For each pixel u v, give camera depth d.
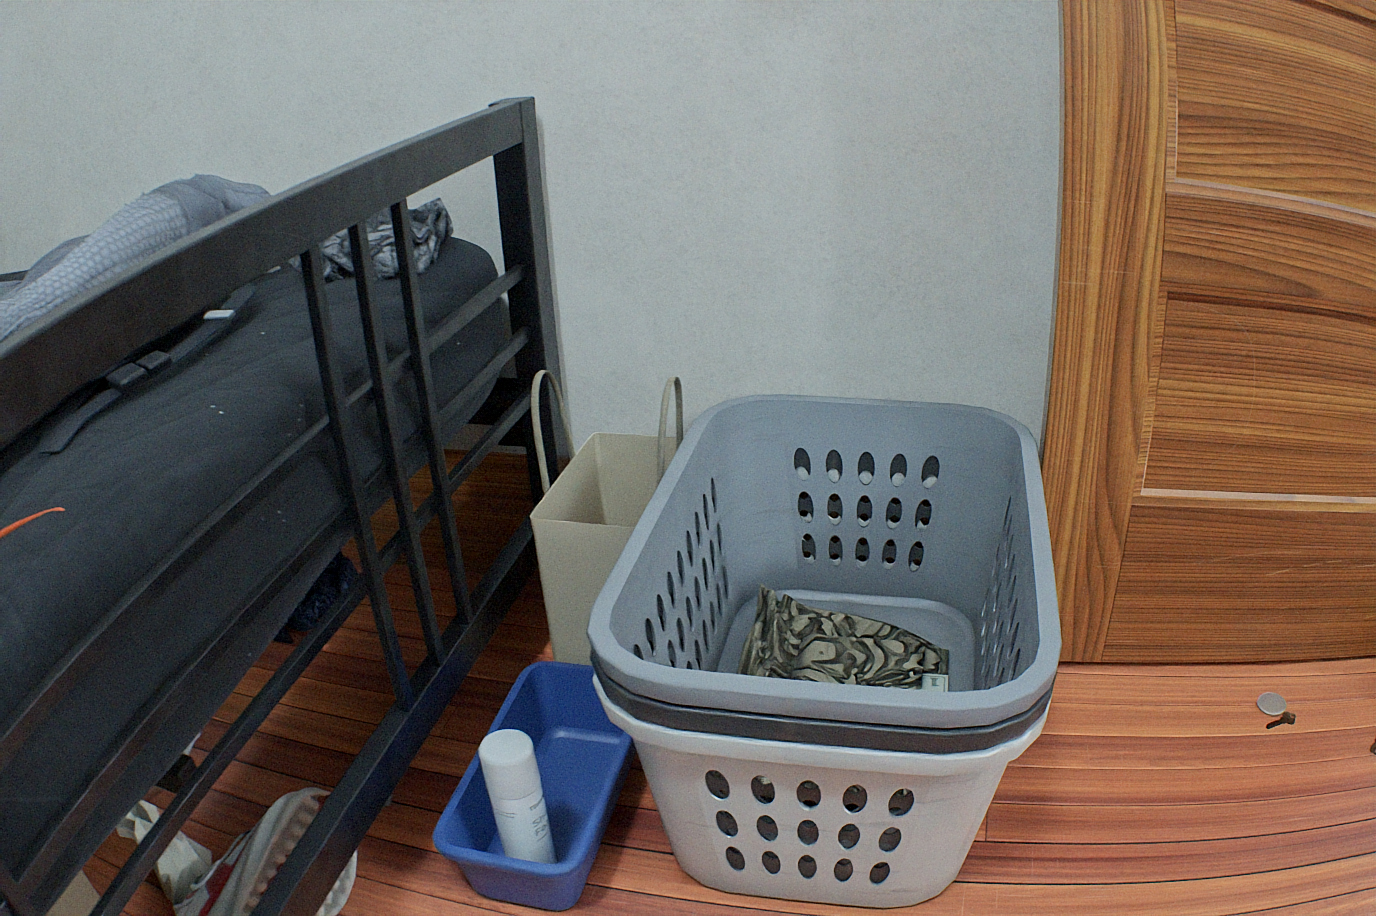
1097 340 0.988
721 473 1.174
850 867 0.845
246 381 0.778
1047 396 1.038
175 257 0.568
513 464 1.350
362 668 1.247
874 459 1.180
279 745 1.110
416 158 0.863
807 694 0.719
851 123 1.062
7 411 0.433
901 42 1.008
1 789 0.439
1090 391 1.014
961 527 1.174
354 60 1.153
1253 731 1.015
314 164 1.230
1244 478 1.027
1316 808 0.873
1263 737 1.002
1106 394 1.011
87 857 0.516
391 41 1.132
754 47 1.048
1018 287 1.098
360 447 0.866
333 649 1.284
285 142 1.224
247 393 0.761
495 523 1.391
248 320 0.914
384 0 1.109
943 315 1.135
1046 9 0.950
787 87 1.061
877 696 0.711
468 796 0.933
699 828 0.855
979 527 1.154
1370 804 0.845
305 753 1.099
